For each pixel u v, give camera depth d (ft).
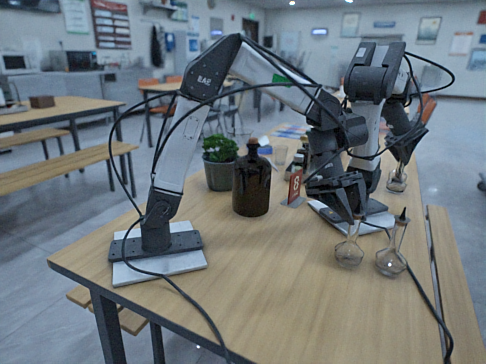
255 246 2.300
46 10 13.559
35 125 6.470
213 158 3.019
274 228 2.541
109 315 2.400
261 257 2.179
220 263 2.108
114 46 17.221
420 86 28.904
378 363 1.449
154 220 1.974
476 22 26.707
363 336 1.586
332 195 2.003
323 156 2.054
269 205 2.921
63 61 13.811
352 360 1.460
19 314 4.652
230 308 1.741
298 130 5.756
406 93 2.661
